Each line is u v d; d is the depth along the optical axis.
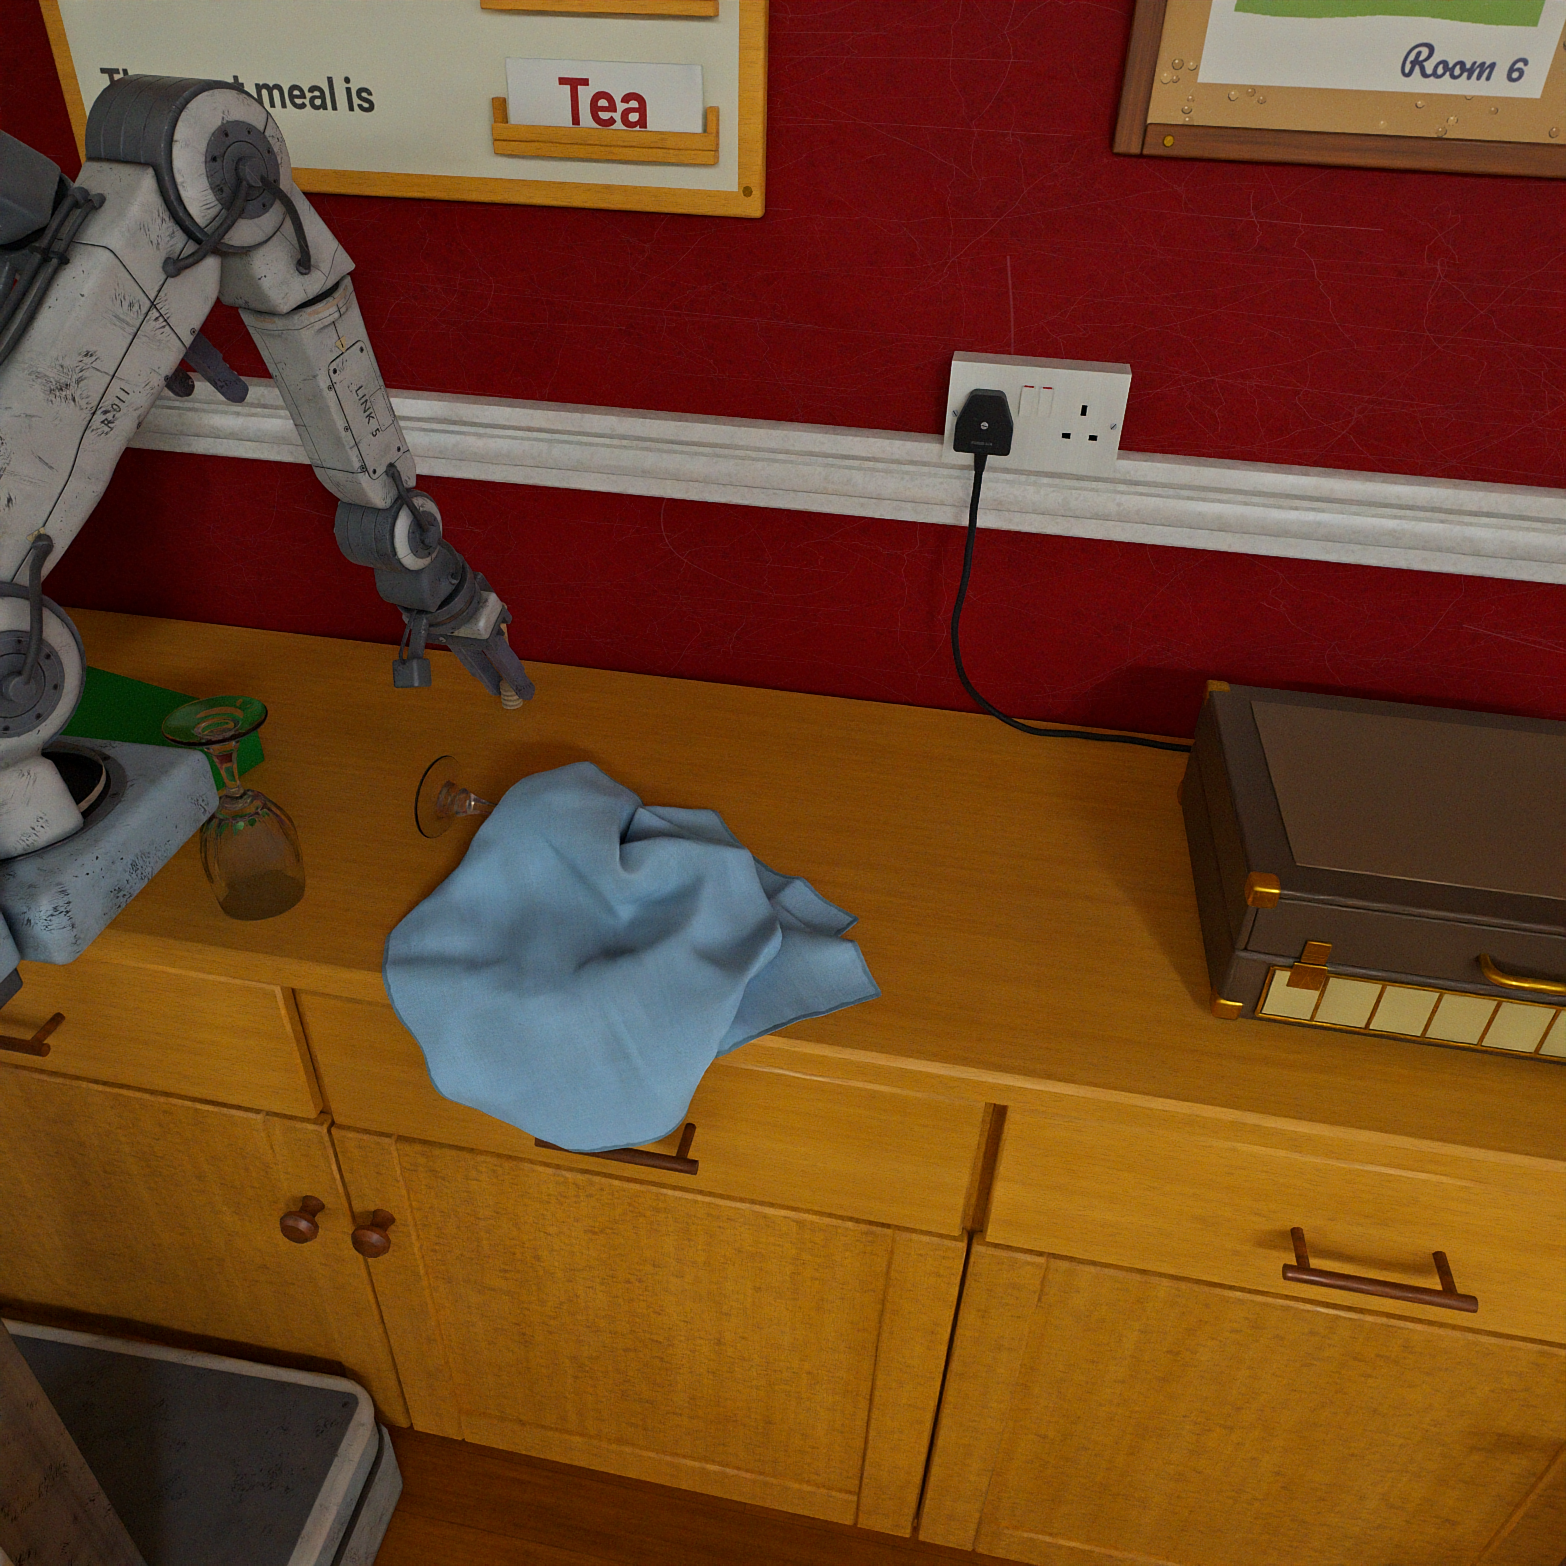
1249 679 1.127
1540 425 0.960
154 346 0.701
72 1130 1.090
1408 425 0.979
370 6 0.939
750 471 1.087
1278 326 0.958
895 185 0.955
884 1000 0.847
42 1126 1.096
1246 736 0.920
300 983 0.873
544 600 1.227
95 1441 1.135
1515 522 0.993
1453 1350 0.882
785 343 1.039
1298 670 1.113
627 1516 1.299
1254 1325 0.910
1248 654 1.114
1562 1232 0.796
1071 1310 0.953
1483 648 1.068
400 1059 0.930
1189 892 0.957
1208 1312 0.912
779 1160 0.910
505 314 1.072
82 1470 0.882
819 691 1.224
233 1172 1.076
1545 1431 0.924
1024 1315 0.957
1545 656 1.061
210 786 0.798
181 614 1.326
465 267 1.056
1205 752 0.965
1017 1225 0.898
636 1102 0.832
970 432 0.996
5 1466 0.799
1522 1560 1.013
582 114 0.946
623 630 1.229
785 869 0.969
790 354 1.044
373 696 1.182
